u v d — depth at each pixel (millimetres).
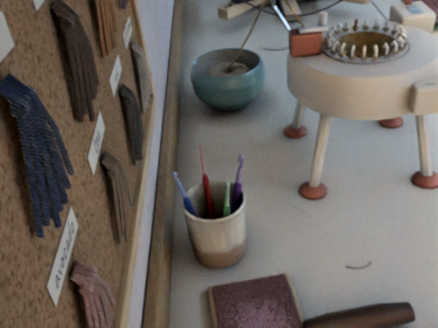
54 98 304
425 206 761
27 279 242
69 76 338
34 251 252
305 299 640
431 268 665
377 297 634
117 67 492
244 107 1031
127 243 462
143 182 538
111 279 393
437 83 676
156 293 578
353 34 800
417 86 675
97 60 418
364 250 699
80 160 342
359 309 587
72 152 327
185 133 984
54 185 266
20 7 268
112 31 442
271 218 766
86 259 334
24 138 235
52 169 261
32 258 249
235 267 692
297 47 742
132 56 586
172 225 753
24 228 243
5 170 229
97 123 394
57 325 274
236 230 657
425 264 671
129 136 518
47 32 305
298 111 910
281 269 683
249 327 595
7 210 228
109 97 447
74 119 338
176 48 1150
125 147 493
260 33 1361
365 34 799
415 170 832
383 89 680
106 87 440
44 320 258
